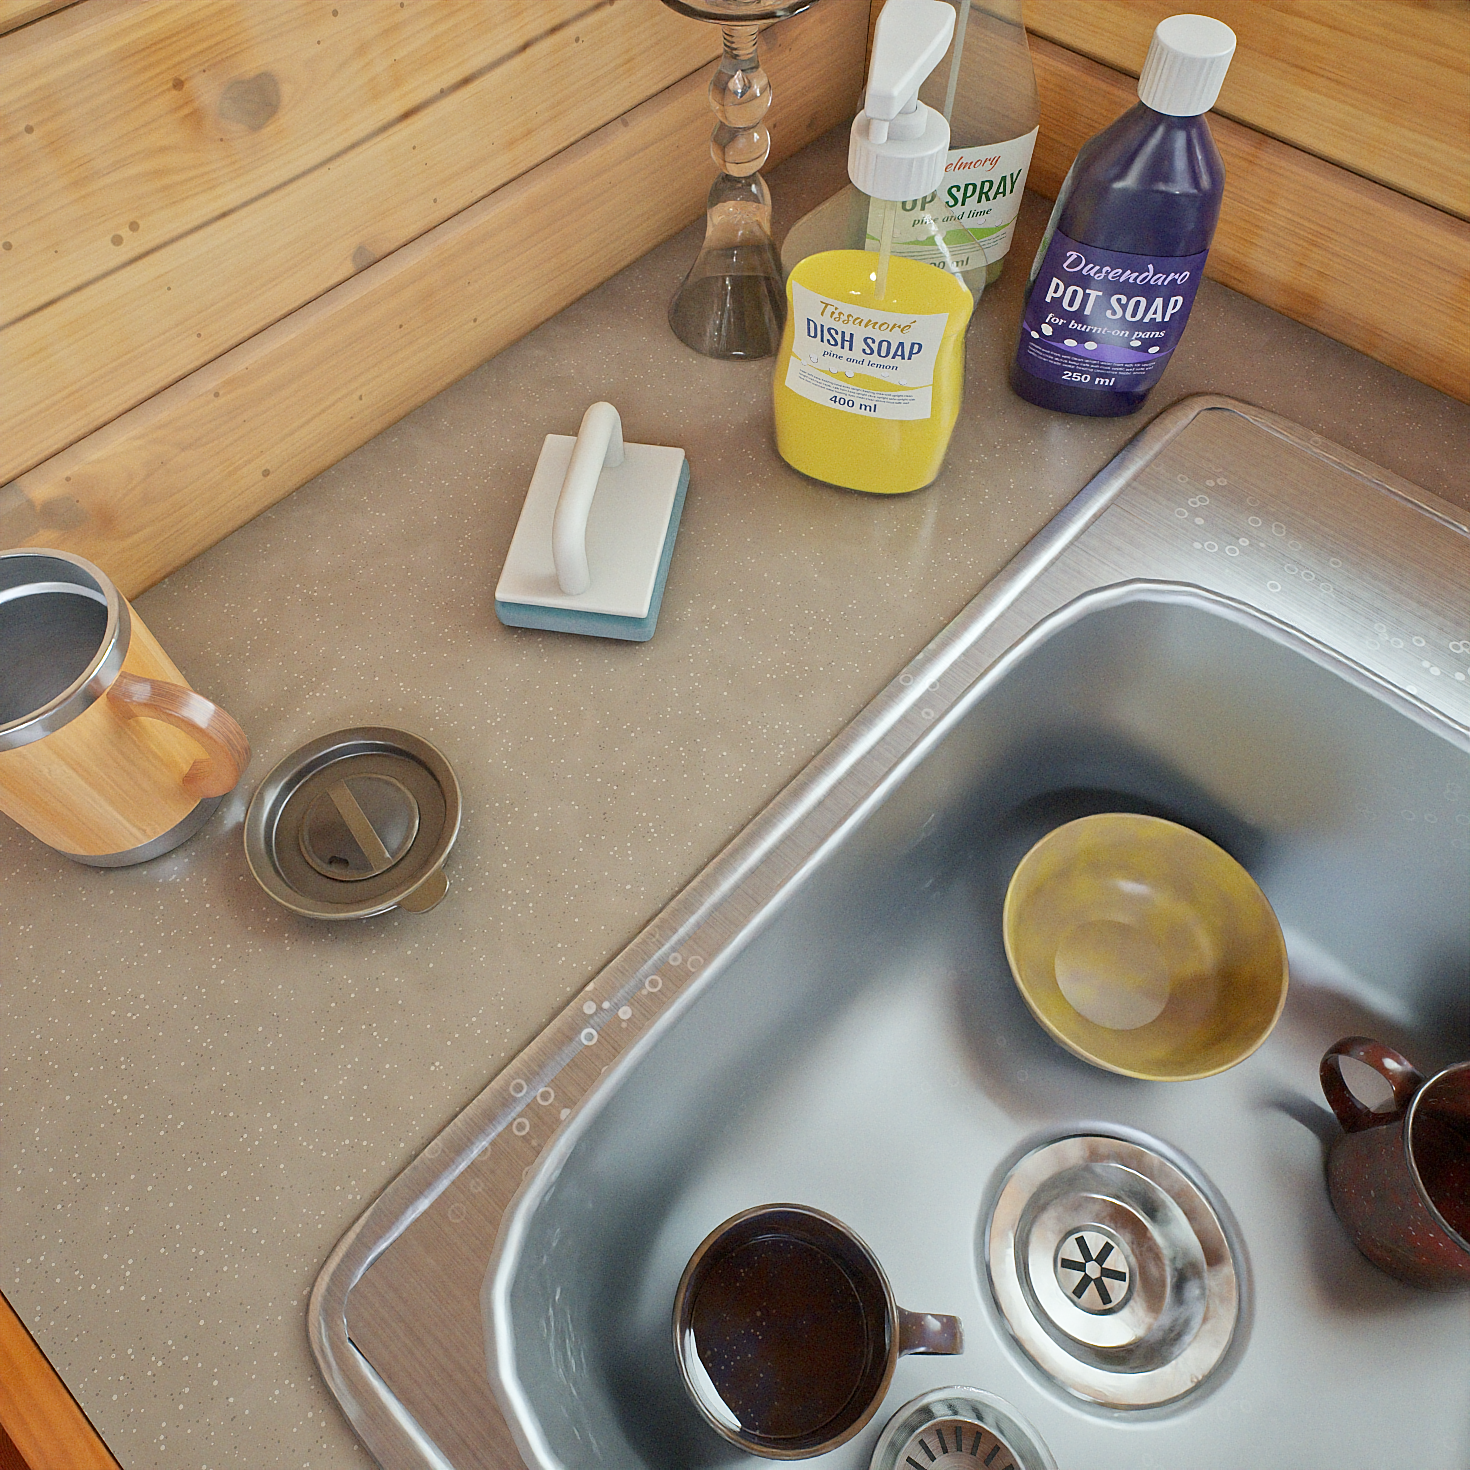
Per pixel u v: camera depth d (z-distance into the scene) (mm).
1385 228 515
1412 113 478
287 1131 366
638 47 514
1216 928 565
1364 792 488
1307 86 499
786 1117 537
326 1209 354
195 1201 355
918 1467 461
